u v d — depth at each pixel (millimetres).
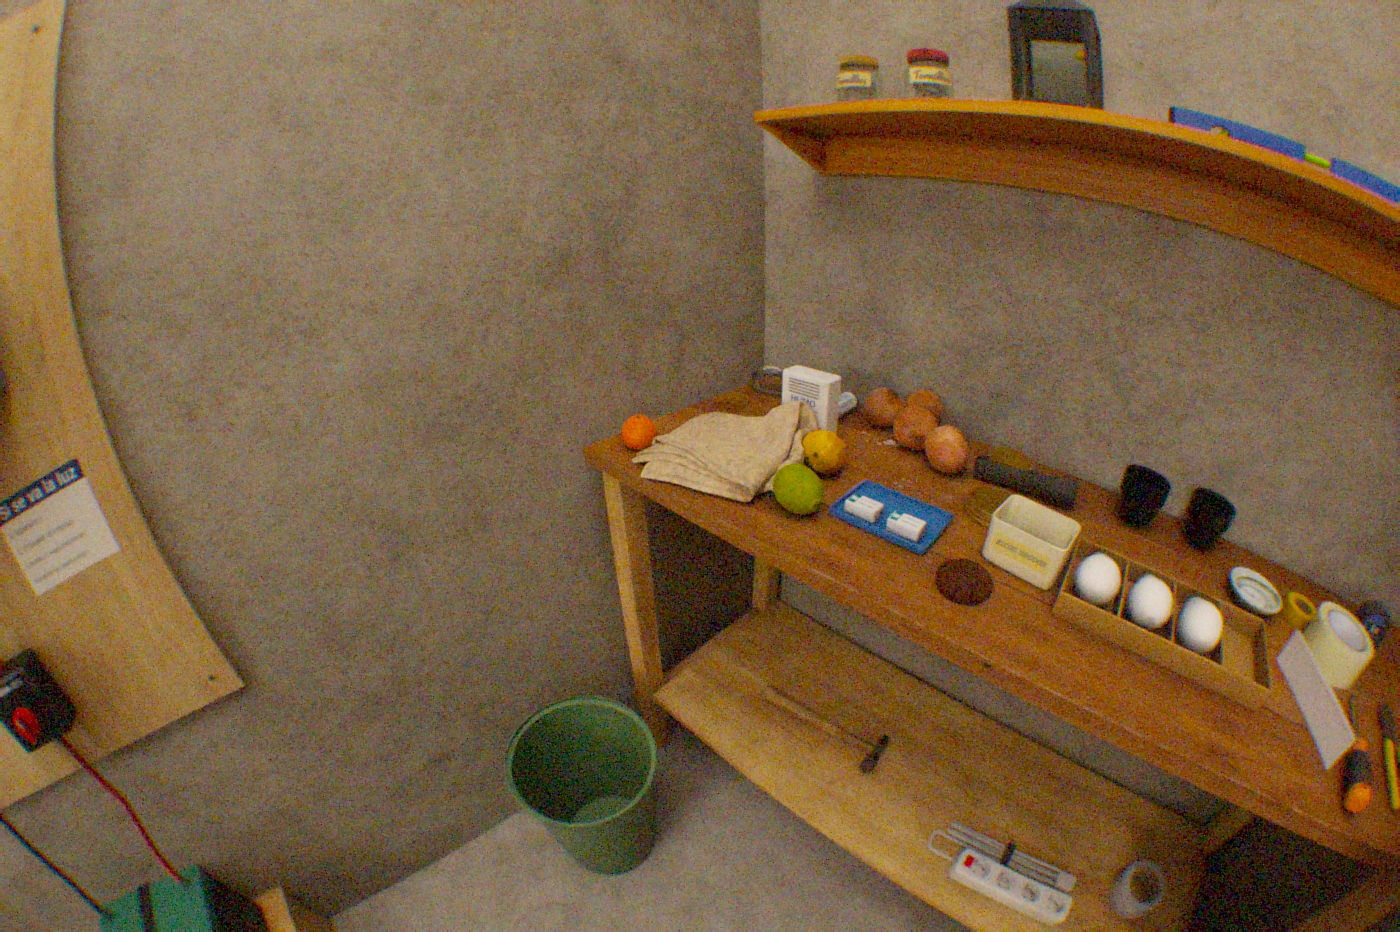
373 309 556
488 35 492
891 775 898
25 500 244
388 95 449
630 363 888
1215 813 556
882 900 844
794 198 919
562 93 605
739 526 636
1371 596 291
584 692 1102
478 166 576
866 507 622
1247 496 479
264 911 551
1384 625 221
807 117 637
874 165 755
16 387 213
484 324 676
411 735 796
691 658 1250
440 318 627
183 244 347
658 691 1137
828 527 626
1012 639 437
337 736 682
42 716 238
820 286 964
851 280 908
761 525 636
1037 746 888
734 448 755
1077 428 689
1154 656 369
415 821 853
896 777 892
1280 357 384
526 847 994
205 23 235
